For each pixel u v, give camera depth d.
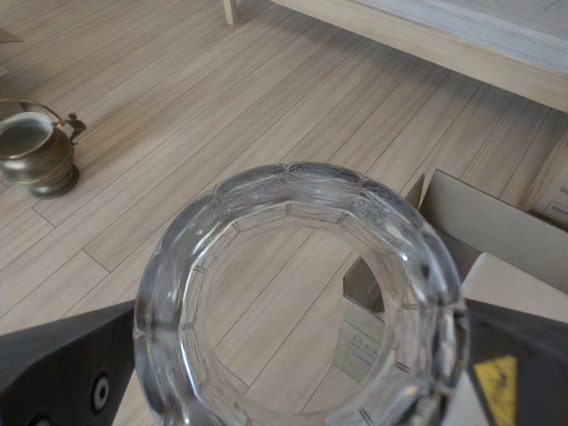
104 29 2.163
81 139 1.695
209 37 2.100
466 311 0.100
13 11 2.287
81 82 1.911
